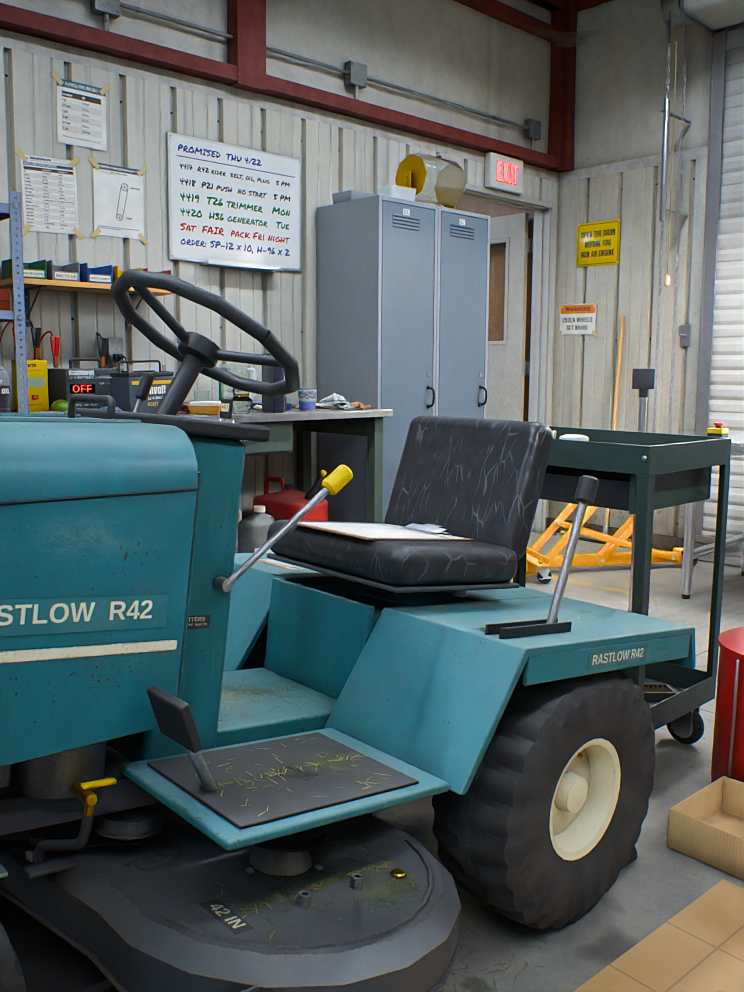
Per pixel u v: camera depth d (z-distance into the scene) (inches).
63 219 131.57
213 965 42.69
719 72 177.26
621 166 199.83
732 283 181.17
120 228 137.93
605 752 64.86
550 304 214.61
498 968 59.08
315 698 64.02
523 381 222.43
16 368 112.28
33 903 50.56
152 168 140.61
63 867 49.36
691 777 87.51
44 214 129.57
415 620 60.86
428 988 47.03
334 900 49.12
